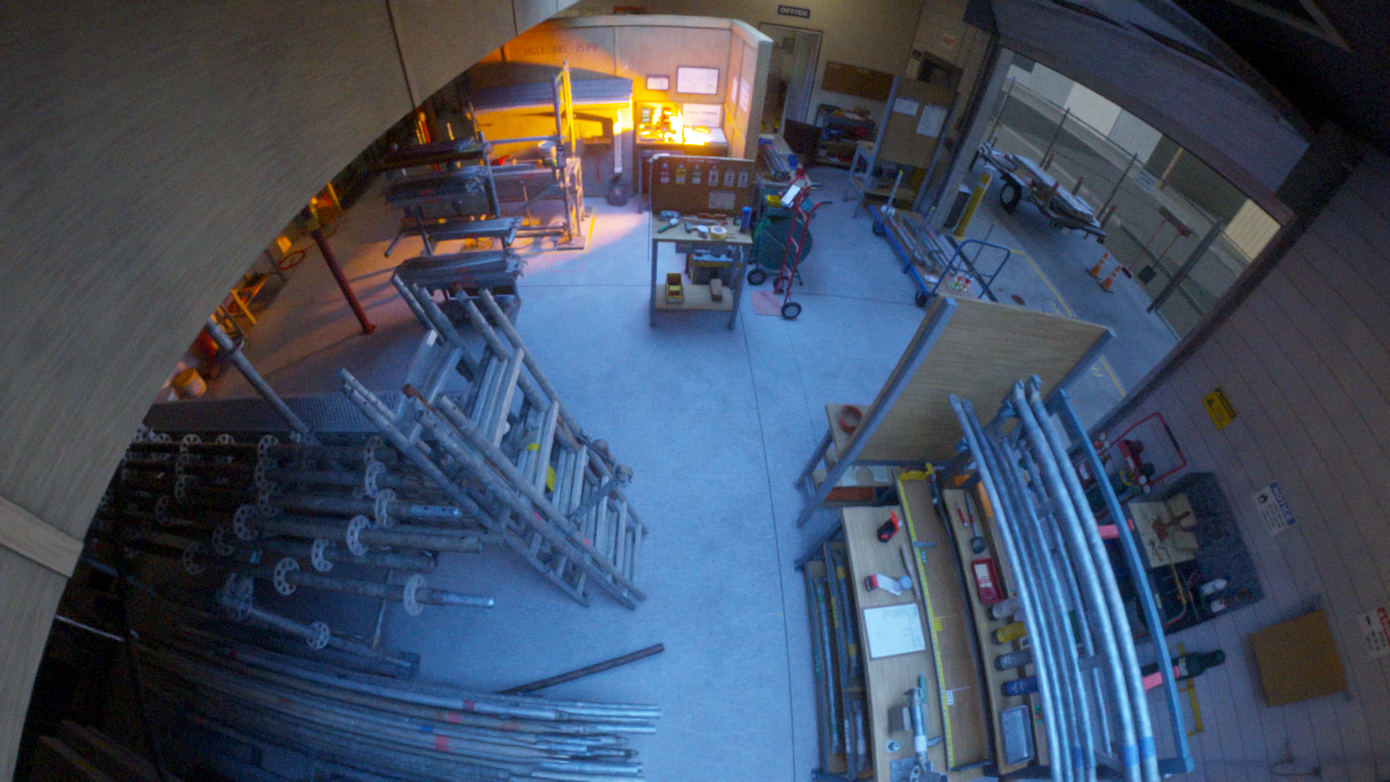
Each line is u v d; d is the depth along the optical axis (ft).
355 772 4.889
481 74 13.142
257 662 5.991
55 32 0.472
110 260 0.988
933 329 4.585
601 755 6.272
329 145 2.146
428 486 7.006
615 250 15.116
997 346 4.821
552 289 13.943
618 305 13.437
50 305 0.782
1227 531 4.826
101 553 7.362
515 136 15.092
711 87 13.562
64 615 6.997
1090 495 8.147
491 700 6.227
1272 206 3.155
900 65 15.515
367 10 2.069
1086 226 16.387
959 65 11.987
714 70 13.004
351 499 4.221
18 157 0.534
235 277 1.659
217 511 4.341
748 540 9.340
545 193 13.371
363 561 4.099
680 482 10.123
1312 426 3.046
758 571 8.964
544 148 13.241
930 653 5.504
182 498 4.303
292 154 1.859
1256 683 3.518
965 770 4.522
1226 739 3.781
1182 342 5.877
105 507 4.101
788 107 20.194
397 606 8.559
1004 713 4.153
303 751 5.292
